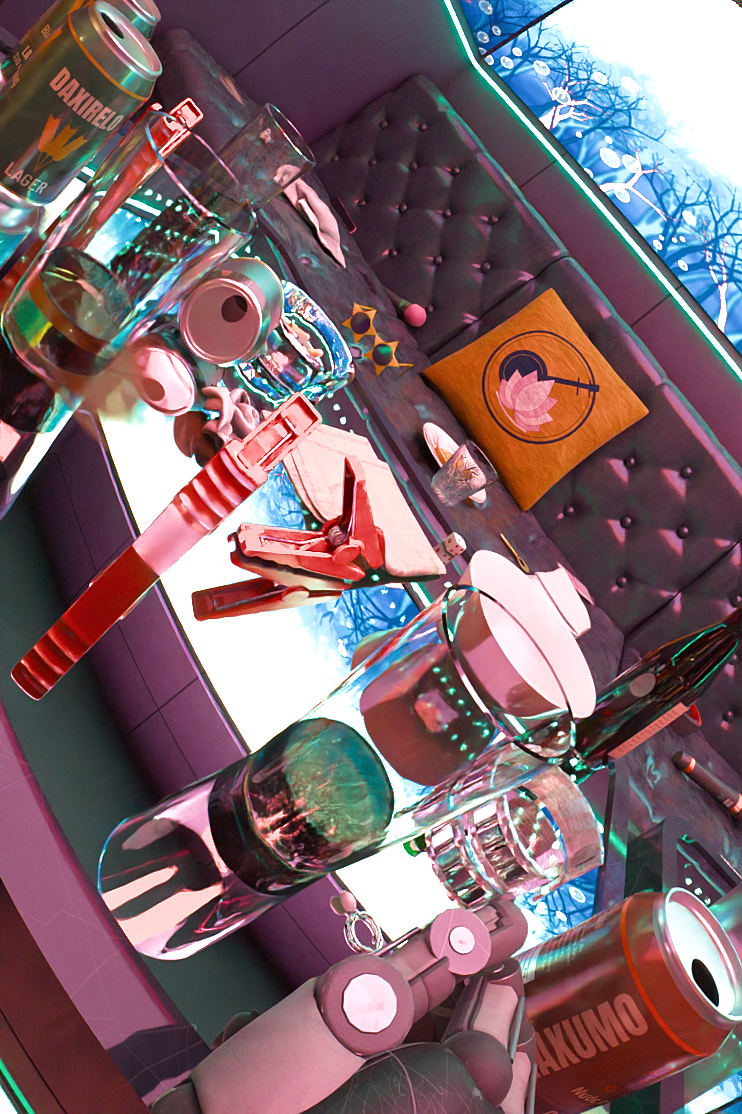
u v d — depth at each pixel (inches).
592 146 70.38
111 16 8.52
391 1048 2.61
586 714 13.80
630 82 72.15
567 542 53.47
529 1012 4.82
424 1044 2.74
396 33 62.15
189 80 38.58
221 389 11.51
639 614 51.55
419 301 60.43
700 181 68.17
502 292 60.42
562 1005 4.77
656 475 55.20
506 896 4.72
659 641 50.95
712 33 73.11
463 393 50.17
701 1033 4.30
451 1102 2.26
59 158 8.34
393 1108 2.05
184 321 12.15
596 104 71.76
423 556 17.30
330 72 60.06
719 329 64.41
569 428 50.94
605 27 74.64
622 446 56.18
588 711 14.16
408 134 66.30
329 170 65.16
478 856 9.05
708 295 65.01
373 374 37.57
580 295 60.20
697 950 5.56
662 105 70.97
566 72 73.33
